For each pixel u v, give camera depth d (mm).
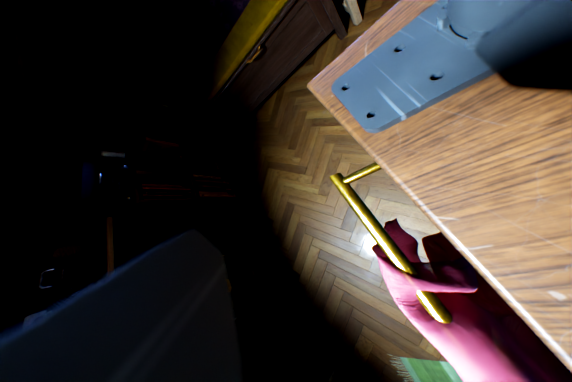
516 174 91
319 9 923
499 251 93
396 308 834
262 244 1406
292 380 1028
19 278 861
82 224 1133
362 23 1035
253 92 1287
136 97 1227
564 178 82
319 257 1095
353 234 980
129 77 1035
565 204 82
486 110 100
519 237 89
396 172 124
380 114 124
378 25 139
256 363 920
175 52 1179
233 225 1393
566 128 83
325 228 1085
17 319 792
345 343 964
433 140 113
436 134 112
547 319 82
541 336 84
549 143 86
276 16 890
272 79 1234
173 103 1272
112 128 1563
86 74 1142
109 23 962
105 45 1040
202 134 1962
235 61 1030
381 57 127
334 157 1082
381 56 127
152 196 1059
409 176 119
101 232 940
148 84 1314
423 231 793
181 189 1197
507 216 92
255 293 1157
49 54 1003
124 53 1102
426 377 748
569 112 83
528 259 87
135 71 1211
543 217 85
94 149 1474
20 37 798
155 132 1362
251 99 1340
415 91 112
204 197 1283
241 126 1693
